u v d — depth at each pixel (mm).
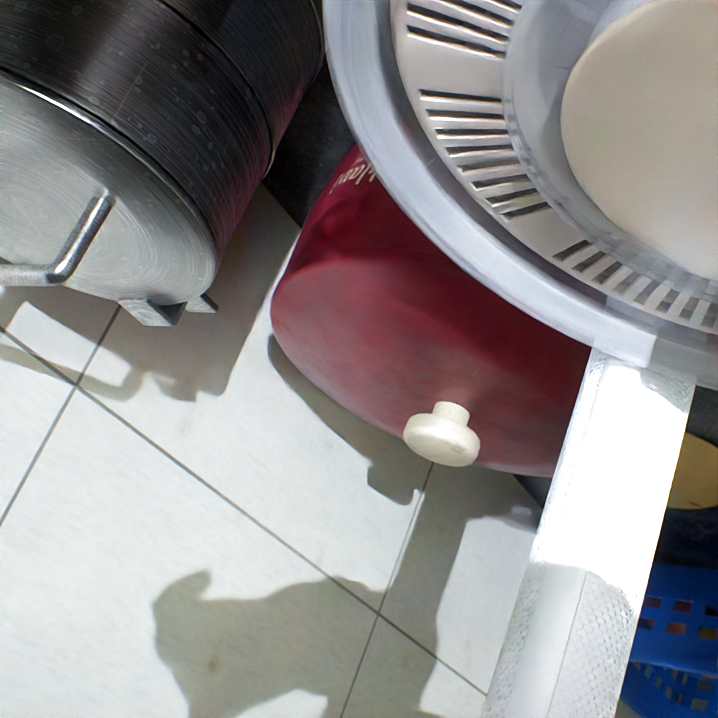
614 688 349
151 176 342
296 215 650
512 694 341
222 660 620
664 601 939
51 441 517
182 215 357
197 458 599
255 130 385
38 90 323
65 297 522
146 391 566
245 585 634
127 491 557
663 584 950
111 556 550
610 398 387
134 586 563
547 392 507
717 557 921
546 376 499
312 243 516
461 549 841
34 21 333
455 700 839
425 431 527
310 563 685
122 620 557
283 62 395
